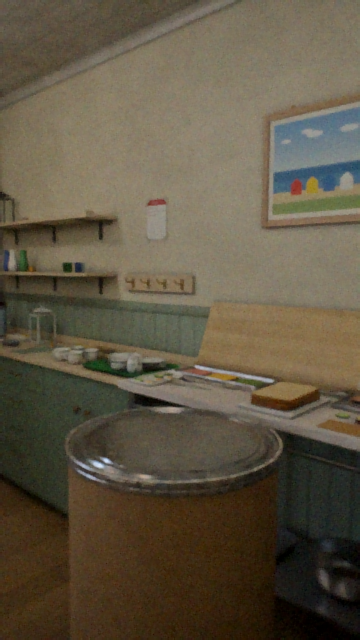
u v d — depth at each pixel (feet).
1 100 11.928
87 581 3.830
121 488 3.527
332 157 6.367
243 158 7.353
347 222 6.326
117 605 3.648
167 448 4.091
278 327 6.927
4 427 9.868
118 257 9.461
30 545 7.939
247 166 7.314
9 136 11.949
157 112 8.506
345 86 6.230
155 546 3.514
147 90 8.637
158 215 8.634
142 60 8.674
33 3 7.642
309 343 6.540
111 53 9.158
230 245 7.621
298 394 5.270
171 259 8.502
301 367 6.504
